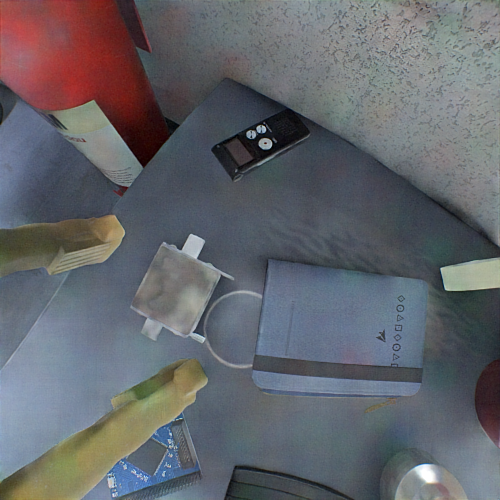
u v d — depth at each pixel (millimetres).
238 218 198
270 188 205
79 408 160
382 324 175
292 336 171
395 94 180
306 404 170
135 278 184
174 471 152
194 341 176
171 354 173
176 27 238
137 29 264
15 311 893
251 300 185
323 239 198
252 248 194
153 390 97
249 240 195
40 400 159
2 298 901
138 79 254
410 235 203
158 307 152
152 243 190
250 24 194
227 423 164
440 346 184
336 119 243
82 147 285
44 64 172
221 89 225
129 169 356
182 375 110
